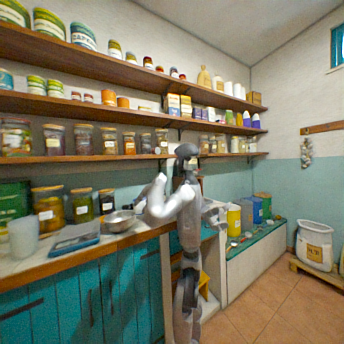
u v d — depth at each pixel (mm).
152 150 1100
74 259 591
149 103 1303
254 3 1286
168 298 896
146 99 1287
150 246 825
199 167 1637
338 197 1434
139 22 1243
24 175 868
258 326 1058
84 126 887
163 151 1185
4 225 731
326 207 1517
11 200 743
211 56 1732
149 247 821
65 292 612
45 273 542
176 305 597
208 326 1078
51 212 801
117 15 1145
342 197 1409
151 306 833
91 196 999
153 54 1319
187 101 1291
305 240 1467
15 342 532
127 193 1205
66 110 843
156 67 1215
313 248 1404
